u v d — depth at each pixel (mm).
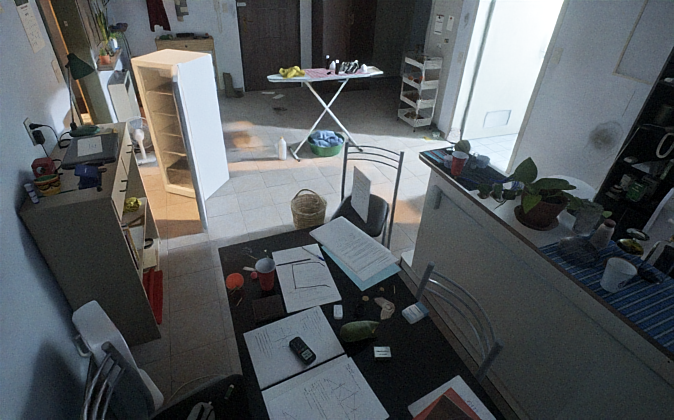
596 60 2717
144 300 1883
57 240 1543
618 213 2575
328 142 4050
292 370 1123
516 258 1566
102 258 1668
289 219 3043
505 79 4207
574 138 2982
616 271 1193
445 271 2096
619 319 1211
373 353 1199
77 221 1534
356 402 1046
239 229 2912
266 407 1028
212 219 3012
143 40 4987
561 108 3039
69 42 2997
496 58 4015
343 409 1029
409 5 6292
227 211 3112
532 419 1665
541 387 1581
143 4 4778
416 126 4672
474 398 1069
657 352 1121
